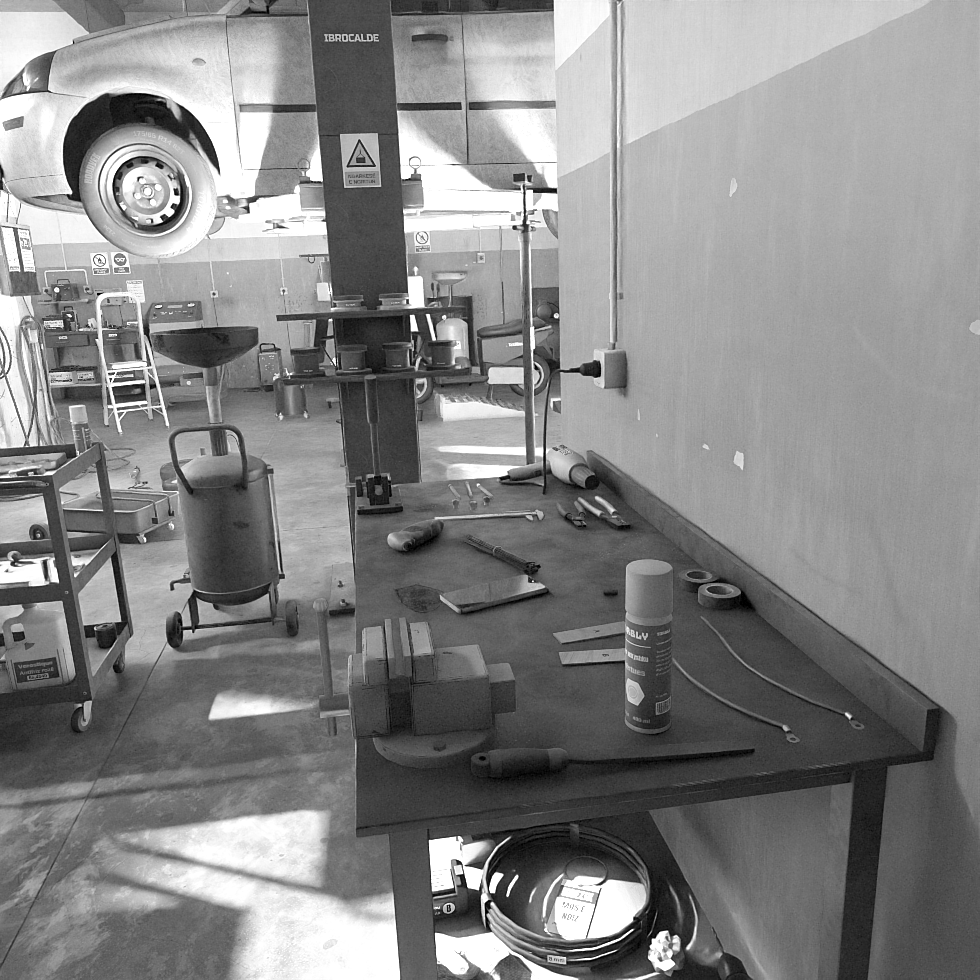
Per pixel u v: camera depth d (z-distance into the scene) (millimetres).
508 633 1178
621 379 1809
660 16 1461
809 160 1026
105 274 10162
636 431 1767
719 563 1330
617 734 914
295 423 7950
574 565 1434
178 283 10315
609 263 1863
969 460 793
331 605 3476
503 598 1281
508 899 1495
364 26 3006
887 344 902
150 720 2660
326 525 4661
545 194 3975
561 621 1211
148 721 2655
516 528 1651
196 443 7171
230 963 1702
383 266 3221
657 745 874
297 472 5953
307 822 2132
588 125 1941
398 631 1200
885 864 982
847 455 994
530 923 1438
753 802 1331
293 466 6147
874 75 889
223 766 2392
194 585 3218
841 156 960
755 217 1175
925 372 845
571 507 1779
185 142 3815
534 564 1408
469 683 880
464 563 1466
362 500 1857
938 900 890
